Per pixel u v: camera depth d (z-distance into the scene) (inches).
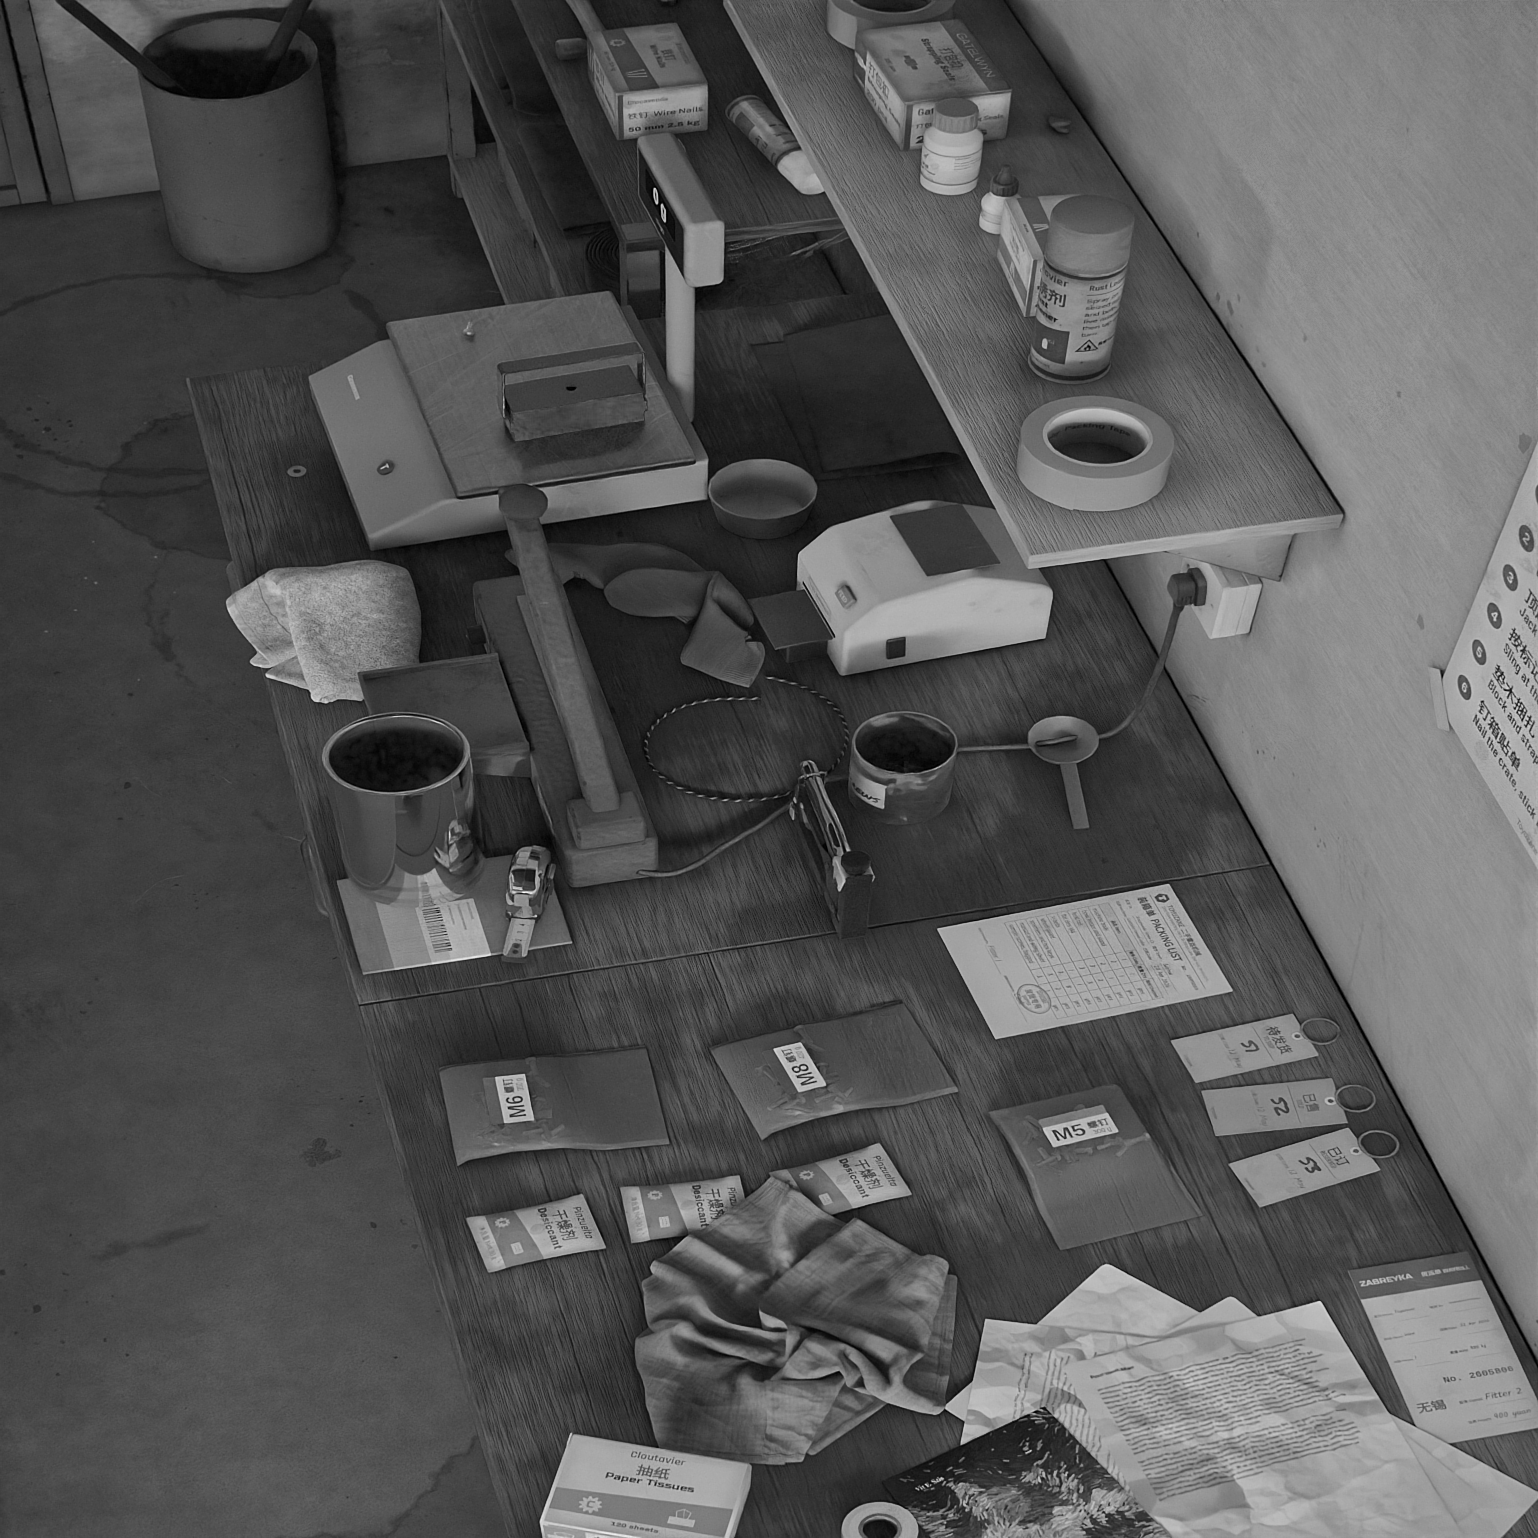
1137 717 115.67
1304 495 95.93
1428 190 83.12
